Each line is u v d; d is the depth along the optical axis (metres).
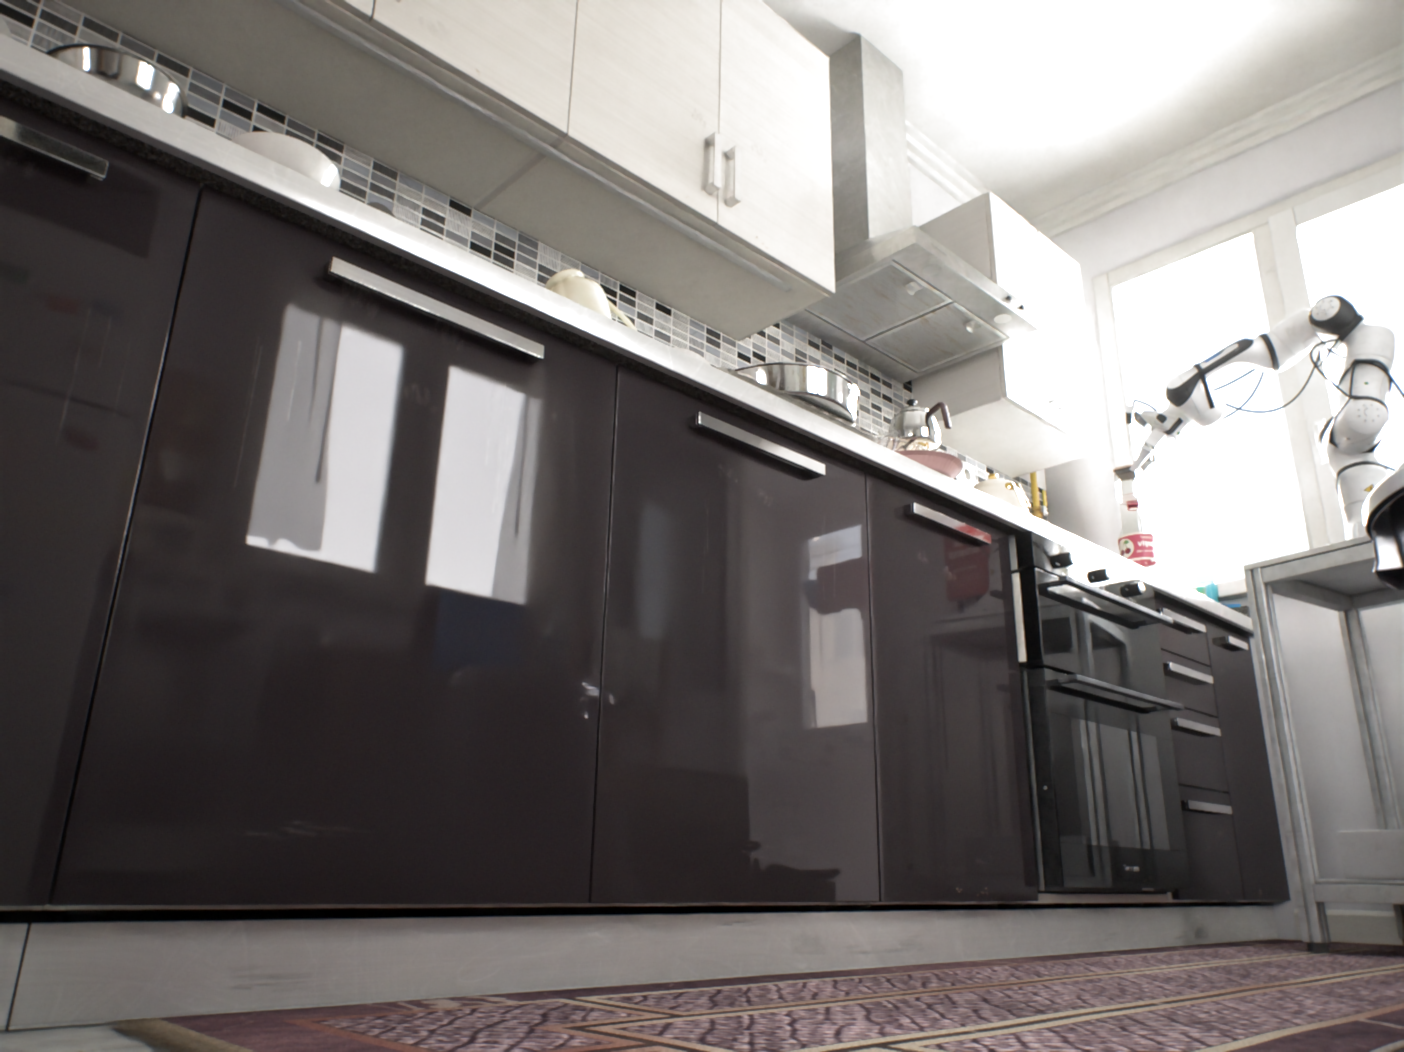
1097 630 2.335
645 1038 0.874
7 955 0.907
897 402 3.194
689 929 1.442
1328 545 2.334
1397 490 1.063
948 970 1.604
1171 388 2.900
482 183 2.112
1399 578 1.227
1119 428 3.647
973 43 3.189
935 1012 1.081
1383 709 2.839
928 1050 0.835
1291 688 3.018
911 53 3.231
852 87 3.127
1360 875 2.215
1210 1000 1.238
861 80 3.105
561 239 2.293
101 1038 0.865
